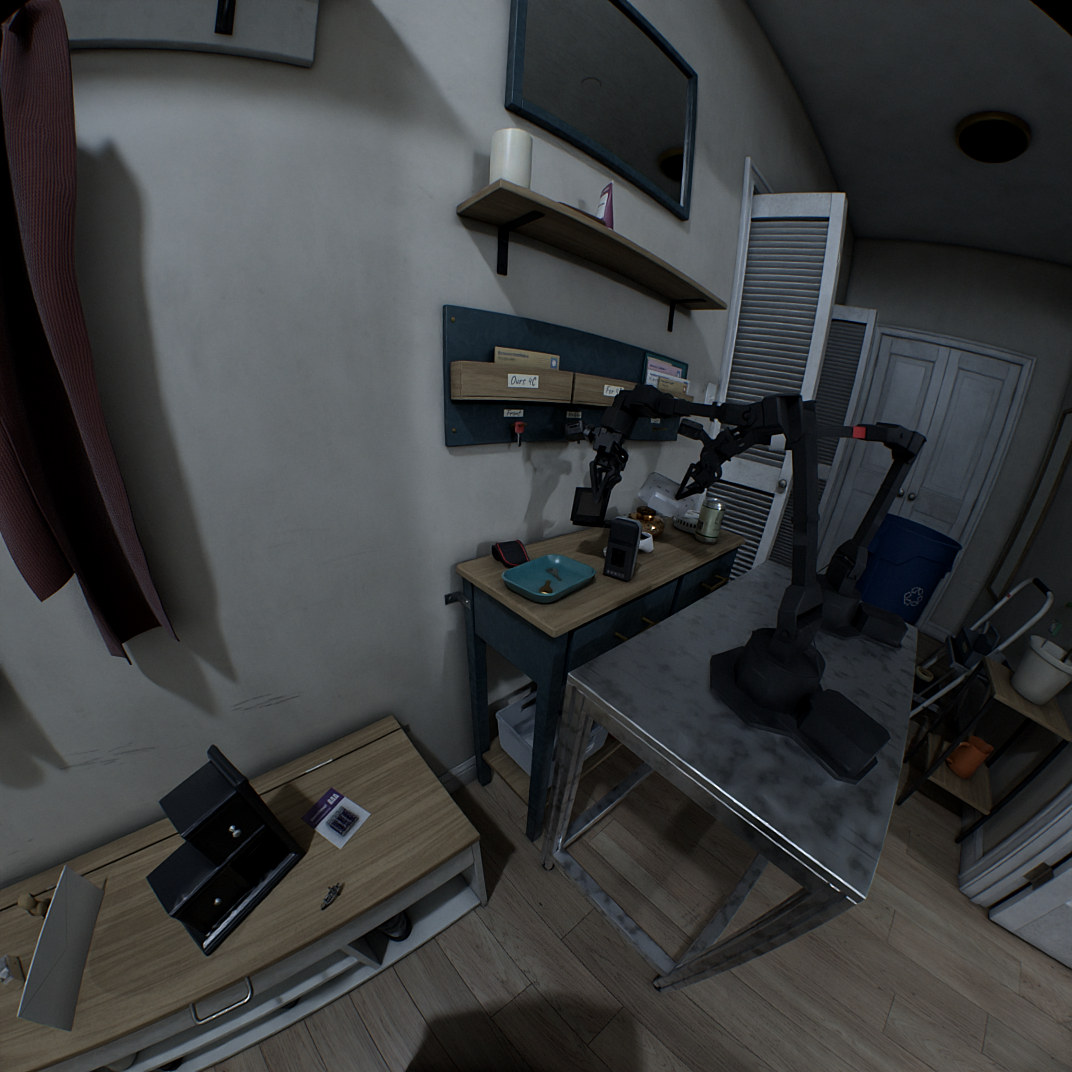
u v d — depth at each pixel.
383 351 0.502
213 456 0.417
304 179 0.299
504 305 0.583
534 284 0.594
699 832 1.061
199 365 0.351
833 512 2.512
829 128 0.766
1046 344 0.972
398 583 0.725
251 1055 0.476
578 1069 0.547
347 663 0.723
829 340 1.660
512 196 0.390
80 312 0.192
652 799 1.171
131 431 0.329
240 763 0.636
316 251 0.366
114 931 0.345
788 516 2.299
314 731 0.733
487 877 0.941
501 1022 0.632
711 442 0.681
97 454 0.273
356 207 0.359
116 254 0.216
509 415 0.698
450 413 0.618
